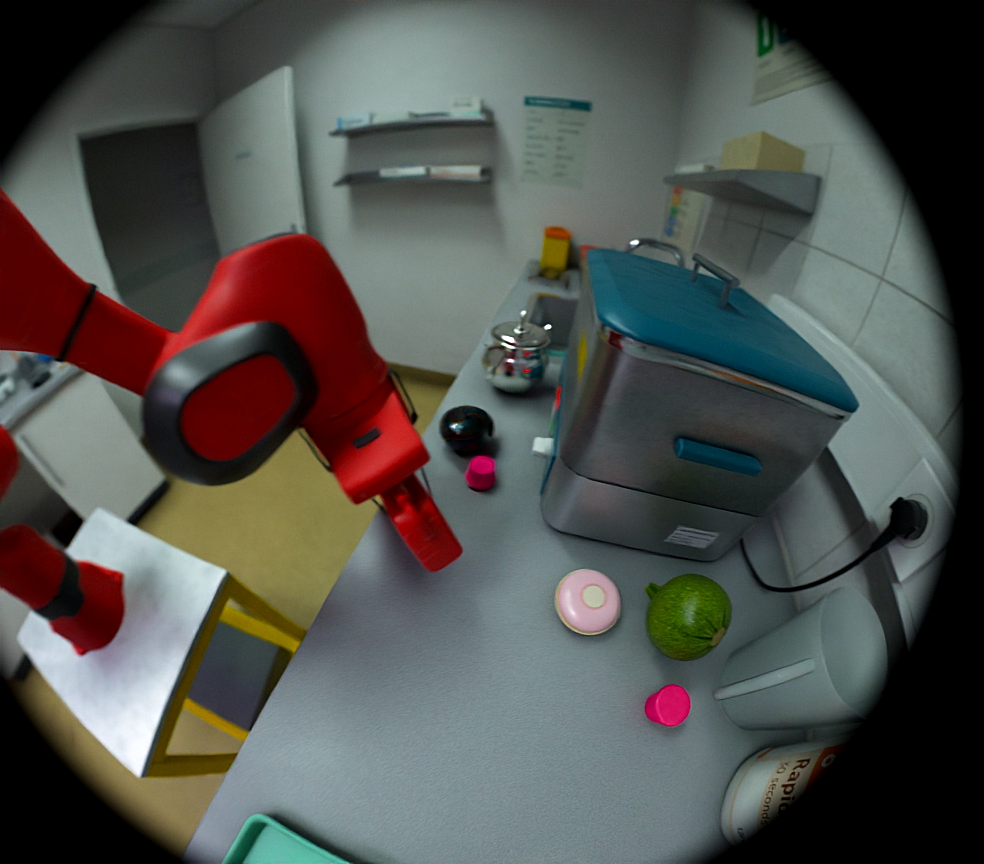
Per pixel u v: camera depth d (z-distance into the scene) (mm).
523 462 465
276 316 174
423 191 1435
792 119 251
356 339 215
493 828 137
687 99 726
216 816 109
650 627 242
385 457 209
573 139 1059
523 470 454
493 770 181
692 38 518
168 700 259
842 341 247
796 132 255
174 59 799
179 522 1285
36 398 649
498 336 526
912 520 87
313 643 268
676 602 228
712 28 368
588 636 275
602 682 236
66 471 817
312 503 1447
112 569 389
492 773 179
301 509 1417
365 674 249
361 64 1033
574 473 301
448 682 247
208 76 1075
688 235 857
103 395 969
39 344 116
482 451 482
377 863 107
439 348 2029
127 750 172
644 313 202
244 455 163
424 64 990
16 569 165
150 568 411
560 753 188
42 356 795
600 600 278
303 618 1031
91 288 144
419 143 1273
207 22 746
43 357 801
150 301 2234
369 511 1429
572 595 285
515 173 1249
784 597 259
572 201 1246
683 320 200
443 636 283
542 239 1413
